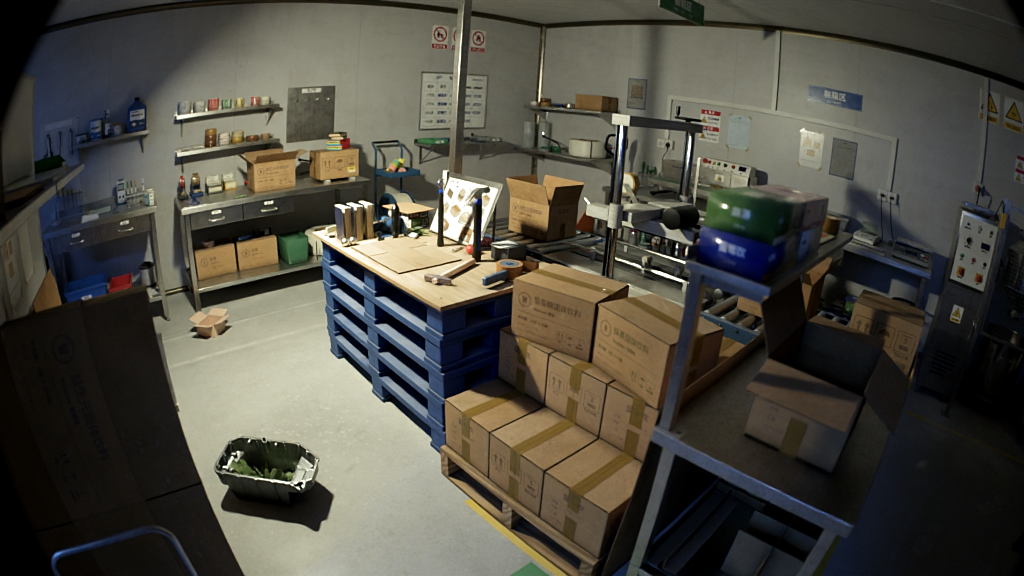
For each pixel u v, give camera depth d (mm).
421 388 2095
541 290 1802
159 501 941
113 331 830
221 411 2165
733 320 2164
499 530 1727
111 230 2491
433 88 4680
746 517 1541
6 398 603
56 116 2210
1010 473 1735
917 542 1487
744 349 1510
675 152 4597
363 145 4379
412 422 2317
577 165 5500
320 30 3666
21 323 636
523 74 5403
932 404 2533
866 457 1040
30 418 659
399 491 1870
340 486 1845
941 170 2805
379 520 1705
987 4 1249
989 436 2109
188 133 3168
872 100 3102
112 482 838
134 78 2644
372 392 2511
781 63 3596
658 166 4771
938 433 2224
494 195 2426
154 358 916
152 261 3243
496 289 1982
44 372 692
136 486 891
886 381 1014
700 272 1014
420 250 2373
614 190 2332
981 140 2449
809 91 3490
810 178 3694
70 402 750
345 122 4171
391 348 2388
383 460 2035
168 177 3157
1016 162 2254
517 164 5780
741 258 955
